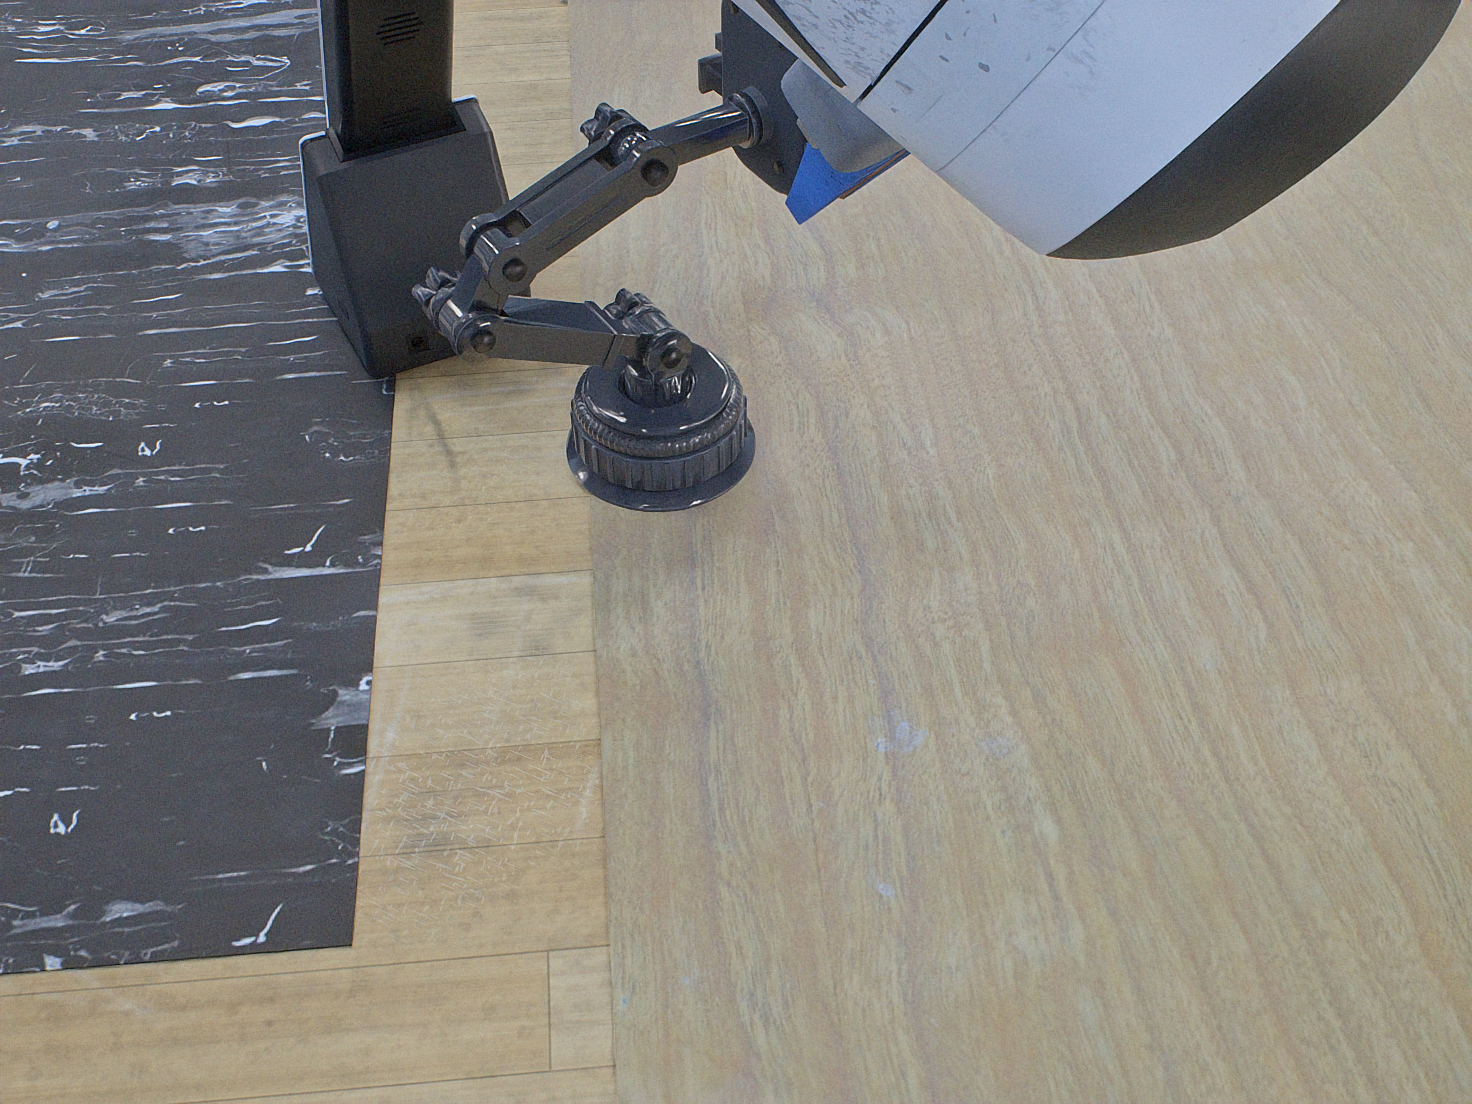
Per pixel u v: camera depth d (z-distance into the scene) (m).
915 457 0.669
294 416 0.693
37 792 0.557
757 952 0.511
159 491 0.661
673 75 0.883
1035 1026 0.493
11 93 0.881
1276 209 0.791
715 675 0.590
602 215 0.567
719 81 0.613
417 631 0.609
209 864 0.537
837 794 0.553
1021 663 0.592
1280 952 0.509
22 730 0.576
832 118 0.448
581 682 0.591
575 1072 0.486
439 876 0.535
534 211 0.564
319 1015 0.500
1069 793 0.552
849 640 0.601
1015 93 0.265
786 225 0.784
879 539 0.637
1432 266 0.758
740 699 0.582
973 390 0.698
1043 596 0.615
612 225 0.785
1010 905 0.522
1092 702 0.580
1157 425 0.682
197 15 0.939
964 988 0.502
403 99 0.657
